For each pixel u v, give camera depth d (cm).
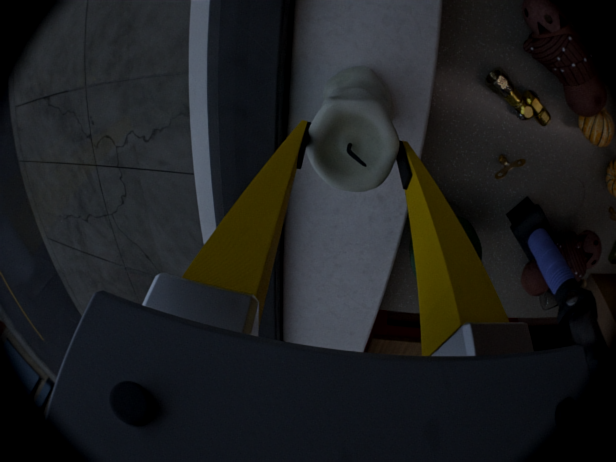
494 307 7.0
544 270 24.8
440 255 8.6
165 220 163.2
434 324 7.9
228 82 21.4
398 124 23.6
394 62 21.0
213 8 18.2
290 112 24.6
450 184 33.0
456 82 26.9
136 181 152.5
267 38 19.2
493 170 30.9
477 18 22.4
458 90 27.3
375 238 29.7
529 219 29.3
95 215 174.0
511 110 26.8
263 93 21.5
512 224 31.3
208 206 34.0
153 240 173.7
